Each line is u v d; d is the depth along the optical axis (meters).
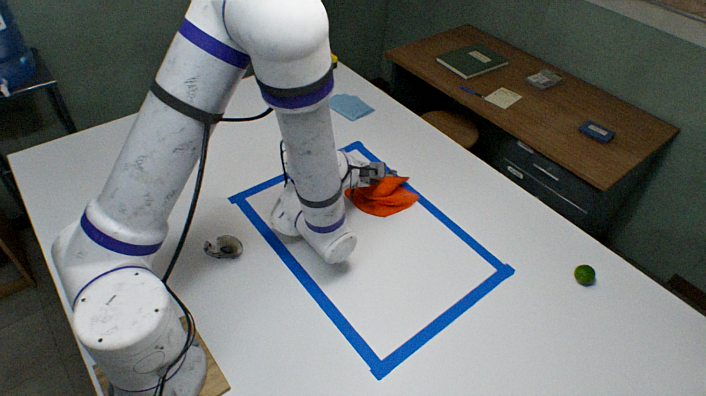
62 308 1.970
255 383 0.994
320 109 0.788
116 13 1.980
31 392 1.710
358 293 1.175
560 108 1.964
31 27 1.806
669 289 2.222
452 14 2.607
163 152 0.798
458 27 2.497
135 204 0.826
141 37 2.108
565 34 2.137
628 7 1.877
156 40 2.161
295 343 1.067
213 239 1.275
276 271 1.210
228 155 1.536
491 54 2.237
